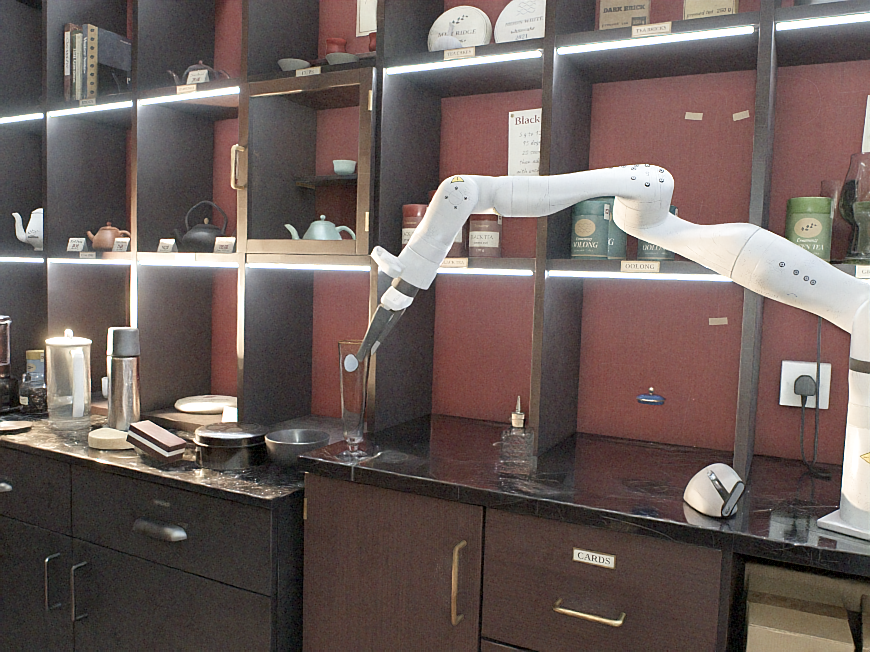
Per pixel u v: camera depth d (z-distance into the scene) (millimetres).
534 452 1383
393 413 1621
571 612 1082
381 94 1497
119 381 1719
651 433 1547
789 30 1188
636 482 1225
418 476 1223
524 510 1132
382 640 1288
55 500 1609
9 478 1684
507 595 1169
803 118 1379
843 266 1127
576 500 1115
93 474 1543
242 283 1699
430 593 1236
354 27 1836
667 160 1501
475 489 1170
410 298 1290
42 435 1712
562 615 1127
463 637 1211
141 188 1861
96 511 1545
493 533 1175
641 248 1394
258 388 1764
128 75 2110
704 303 1482
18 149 2310
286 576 1364
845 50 1276
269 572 1326
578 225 1353
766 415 1439
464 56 1406
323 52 1884
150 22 1851
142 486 1473
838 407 1378
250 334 1726
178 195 1974
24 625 1693
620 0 1371
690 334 1498
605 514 1072
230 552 1369
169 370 1985
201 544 1403
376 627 1292
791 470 1332
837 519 1019
